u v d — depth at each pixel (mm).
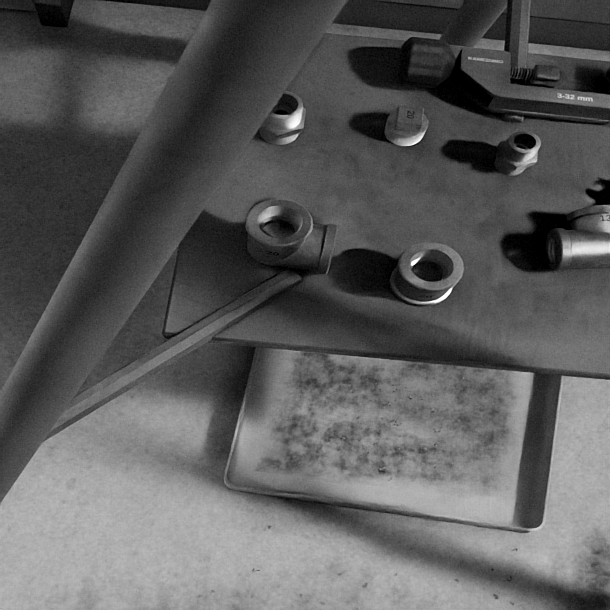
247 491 1029
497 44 1254
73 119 1185
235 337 650
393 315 661
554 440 1041
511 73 710
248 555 1017
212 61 311
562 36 1235
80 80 1204
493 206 693
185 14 1245
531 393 1091
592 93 700
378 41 736
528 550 1034
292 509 1036
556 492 1057
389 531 1033
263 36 297
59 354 473
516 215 692
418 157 704
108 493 1032
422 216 688
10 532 1013
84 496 1030
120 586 1000
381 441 1064
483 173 702
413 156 704
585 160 710
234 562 1014
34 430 550
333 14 297
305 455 1053
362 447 1060
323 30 303
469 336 658
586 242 653
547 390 1092
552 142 714
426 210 689
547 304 669
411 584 1016
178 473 1043
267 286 658
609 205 661
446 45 695
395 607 1007
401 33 1252
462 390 1088
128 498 1031
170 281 1118
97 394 626
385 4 1202
